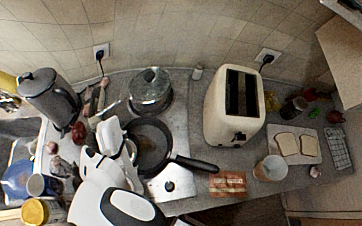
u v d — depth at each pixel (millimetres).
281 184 711
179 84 493
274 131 739
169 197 415
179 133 477
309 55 678
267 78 790
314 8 407
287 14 417
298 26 486
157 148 409
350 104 481
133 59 302
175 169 448
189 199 462
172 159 421
